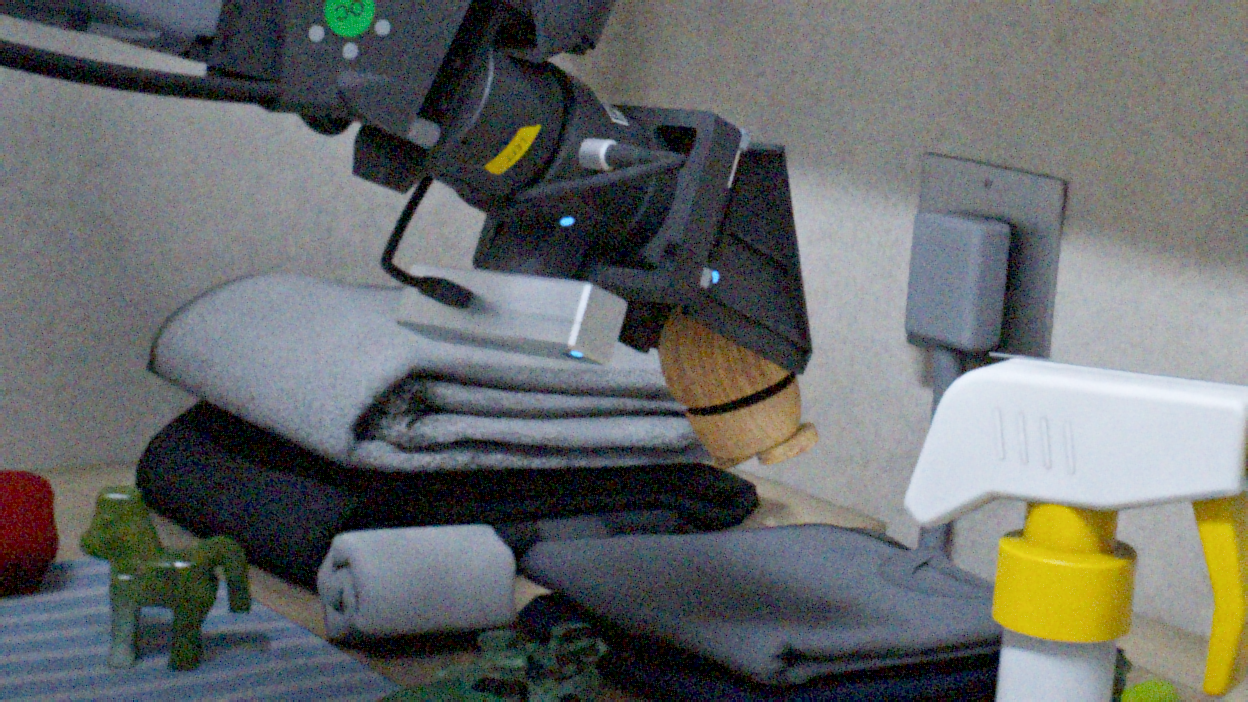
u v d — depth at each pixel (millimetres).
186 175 1519
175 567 1136
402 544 1200
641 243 991
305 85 858
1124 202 1406
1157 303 1386
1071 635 594
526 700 1105
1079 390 596
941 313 1452
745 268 1014
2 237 1445
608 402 1381
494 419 1332
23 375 1462
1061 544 599
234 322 1378
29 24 1444
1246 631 587
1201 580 1357
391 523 1308
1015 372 605
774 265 1030
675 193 995
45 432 1474
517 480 1345
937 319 1454
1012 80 1471
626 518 1397
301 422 1283
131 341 1505
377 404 1293
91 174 1478
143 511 1137
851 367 1560
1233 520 586
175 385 1377
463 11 895
